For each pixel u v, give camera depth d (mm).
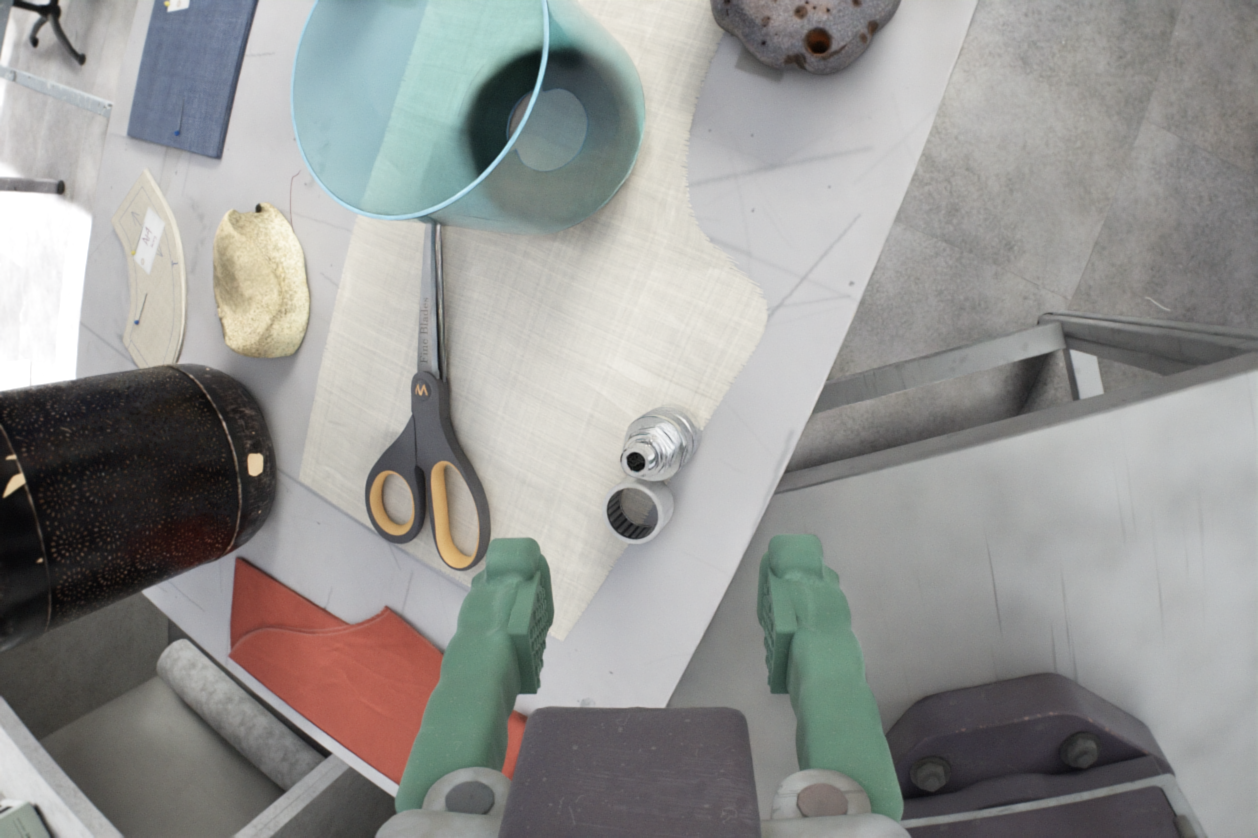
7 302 1816
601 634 368
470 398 366
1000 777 347
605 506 329
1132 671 354
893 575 396
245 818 1486
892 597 398
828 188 290
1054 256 878
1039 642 372
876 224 286
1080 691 356
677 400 329
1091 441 344
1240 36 717
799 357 308
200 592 490
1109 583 352
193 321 437
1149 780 291
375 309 378
